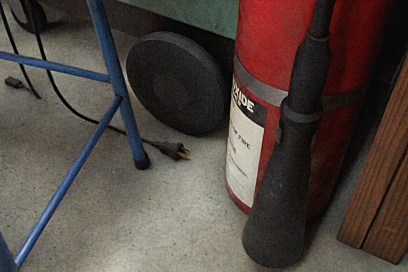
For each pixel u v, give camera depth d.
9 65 1.031
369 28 0.523
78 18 1.152
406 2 0.814
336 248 0.752
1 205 0.793
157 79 0.829
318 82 0.483
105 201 0.802
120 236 0.759
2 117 0.927
